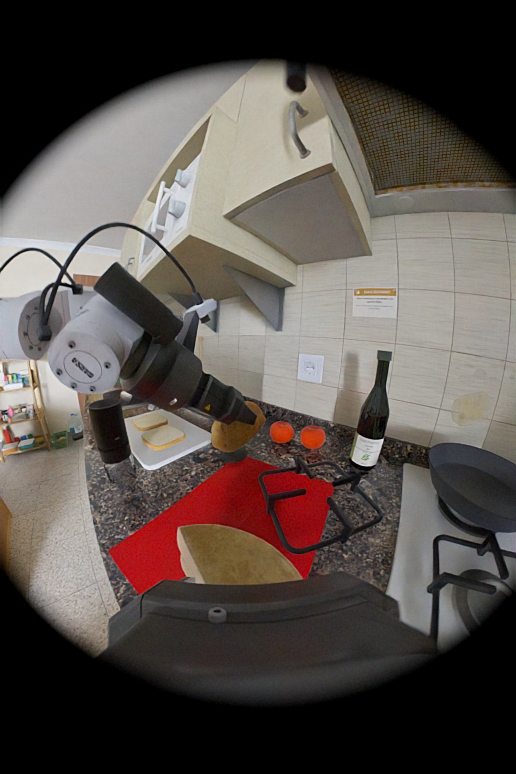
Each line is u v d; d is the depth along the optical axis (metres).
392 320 0.412
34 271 0.998
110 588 0.454
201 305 0.234
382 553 0.176
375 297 0.426
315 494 0.309
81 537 0.645
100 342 0.107
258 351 0.722
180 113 0.358
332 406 0.560
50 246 1.039
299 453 0.452
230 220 0.318
